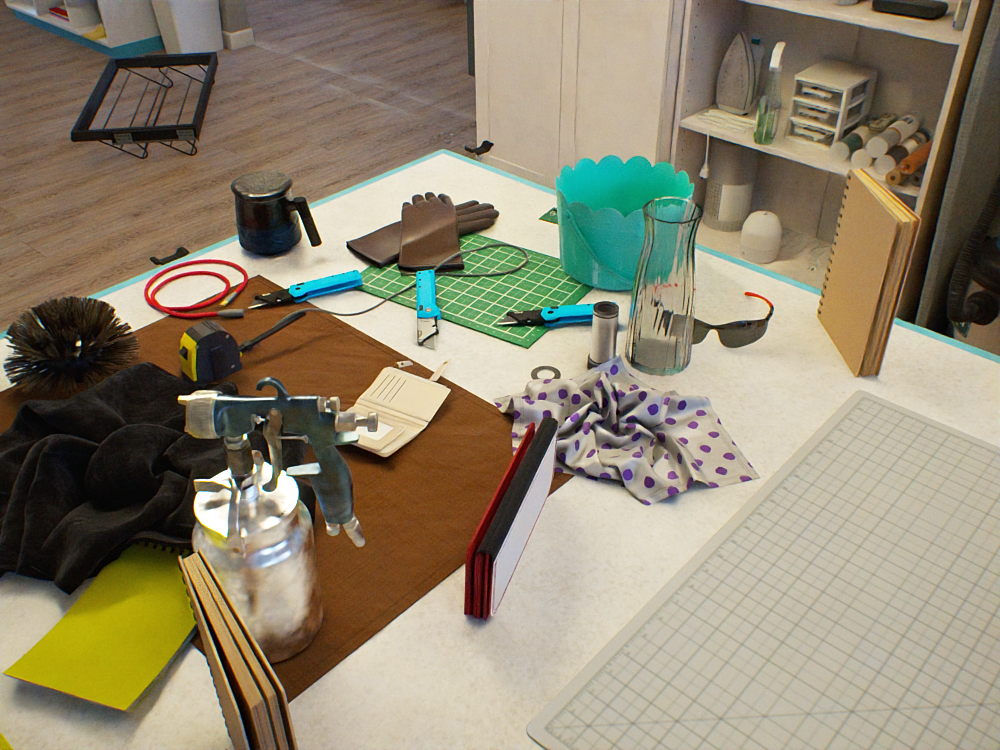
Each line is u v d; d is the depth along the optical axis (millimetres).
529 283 1341
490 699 800
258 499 767
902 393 1138
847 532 950
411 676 818
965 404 1120
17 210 3539
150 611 864
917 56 2717
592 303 1260
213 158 3916
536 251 1423
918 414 1101
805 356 1201
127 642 837
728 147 3059
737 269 1377
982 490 998
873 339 1131
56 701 800
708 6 2853
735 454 1048
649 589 895
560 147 3263
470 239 1447
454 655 836
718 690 802
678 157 3071
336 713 790
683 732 771
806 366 1183
